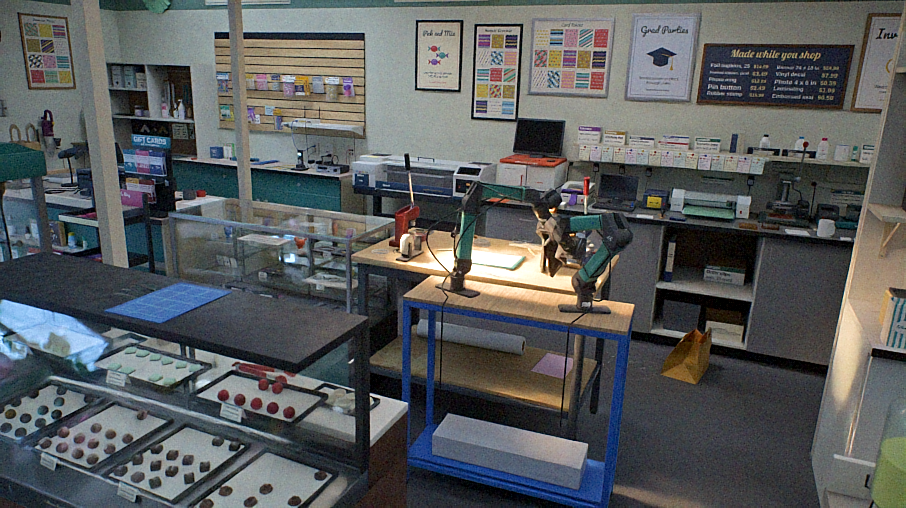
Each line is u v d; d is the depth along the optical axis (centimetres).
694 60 438.4
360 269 312.7
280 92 581.8
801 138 412.2
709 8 428.5
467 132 519.7
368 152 561.8
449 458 275.3
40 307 157.6
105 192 215.0
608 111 470.8
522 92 493.5
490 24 489.7
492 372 320.1
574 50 469.6
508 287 271.7
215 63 606.7
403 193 502.6
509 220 455.8
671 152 435.9
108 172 214.9
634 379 386.8
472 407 348.1
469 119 516.4
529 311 244.6
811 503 277.0
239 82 387.9
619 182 447.6
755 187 443.0
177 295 162.2
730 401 363.8
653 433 328.1
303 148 588.8
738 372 400.7
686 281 436.7
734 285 431.4
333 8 542.3
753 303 404.1
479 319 474.3
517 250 328.3
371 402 178.2
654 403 358.8
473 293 259.7
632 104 462.9
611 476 269.6
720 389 377.7
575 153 488.1
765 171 438.1
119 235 222.2
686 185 461.0
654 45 446.8
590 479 264.4
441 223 510.3
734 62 428.7
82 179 417.5
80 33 202.2
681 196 436.0
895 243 269.4
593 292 245.7
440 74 516.4
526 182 463.5
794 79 417.0
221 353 135.5
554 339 442.3
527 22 479.4
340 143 571.3
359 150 565.1
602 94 468.4
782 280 392.2
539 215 259.9
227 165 572.6
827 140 418.9
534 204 255.7
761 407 358.2
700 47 436.2
